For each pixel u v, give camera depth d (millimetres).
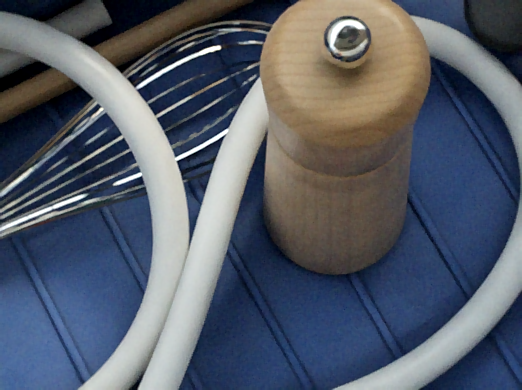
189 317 473
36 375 510
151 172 471
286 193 439
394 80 359
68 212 511
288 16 367
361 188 412
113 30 546
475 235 518
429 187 524
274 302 514
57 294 518
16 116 539
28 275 521
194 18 534
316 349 509
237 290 516
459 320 493
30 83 527
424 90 367
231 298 515
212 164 530
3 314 517
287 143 387
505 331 508
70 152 532
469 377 503
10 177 505
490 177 525
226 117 535
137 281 517
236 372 507
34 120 538
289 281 516
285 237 488
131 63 541
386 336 507
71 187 530
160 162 471
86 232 525
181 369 474
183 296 475
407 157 424
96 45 546
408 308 512
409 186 523
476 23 509
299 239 477
